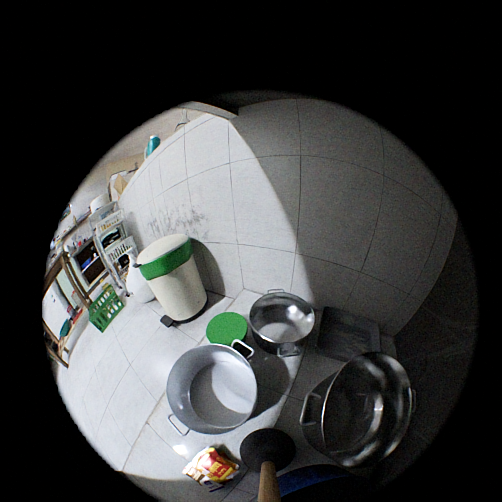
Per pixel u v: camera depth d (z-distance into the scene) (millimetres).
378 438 121
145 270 361
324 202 251
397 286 281
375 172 117
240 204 346
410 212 126
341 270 362
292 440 209
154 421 218
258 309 460
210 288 745
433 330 161
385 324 388
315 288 454
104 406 206
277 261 448
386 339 387
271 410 282
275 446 168
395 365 188
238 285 623
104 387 282
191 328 584
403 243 196
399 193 114
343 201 225
